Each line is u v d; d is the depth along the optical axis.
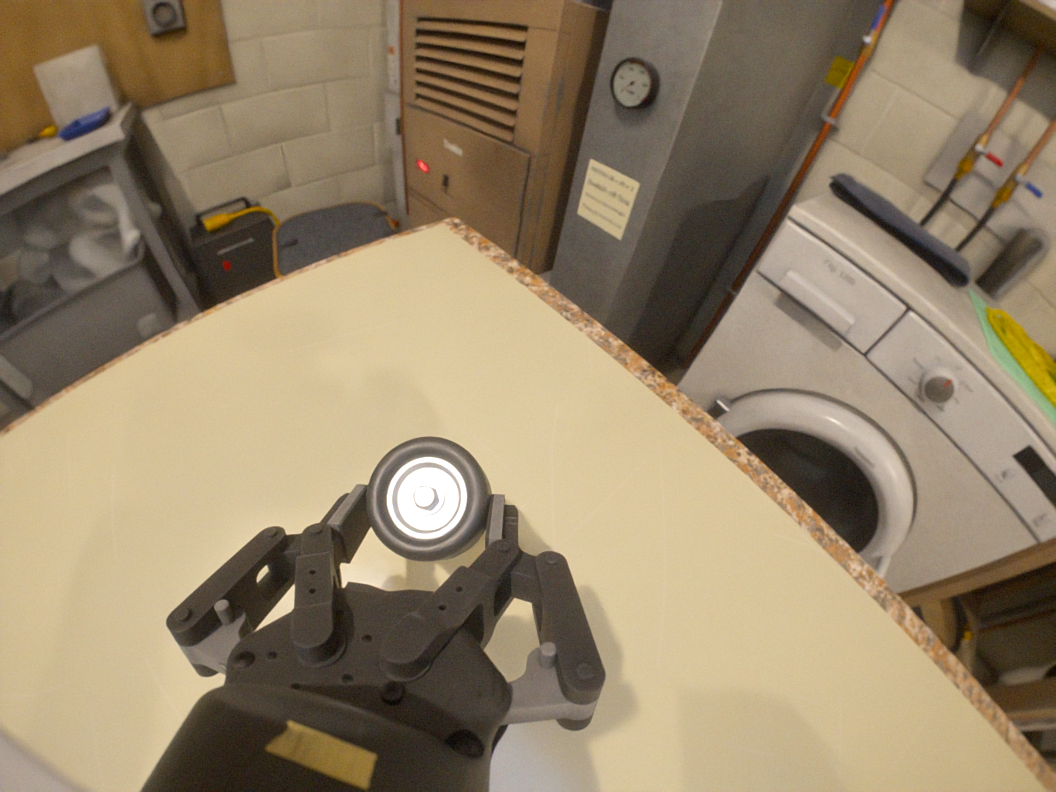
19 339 0.546
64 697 0.105
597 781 0.156
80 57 0.444
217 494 0.217
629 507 0.268
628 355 0.370
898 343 0.398
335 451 0.256
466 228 0.473
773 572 0.248
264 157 1.115
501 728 0.083
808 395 0.556
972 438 0.351
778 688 0.195
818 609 0.232
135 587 0.164
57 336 0.642
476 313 0.367
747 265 1.054
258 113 0.984
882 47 0.501
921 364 0.382
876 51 0.517
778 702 0.189
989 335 0.356
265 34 0.801
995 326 0.373
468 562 0.227
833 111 0.648
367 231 1.087
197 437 0.238
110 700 0.118
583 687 0.083
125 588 0.161
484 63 0.547
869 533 0.517
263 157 1.112
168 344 0.283
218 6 0.630
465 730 0.070
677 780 0.158
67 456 0.195
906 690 0.190
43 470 0.181
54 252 0.710
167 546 0.186
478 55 0.556
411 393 0.298
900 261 0.421
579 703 0.083
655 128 0.468
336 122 1.215
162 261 0.777
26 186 0.388
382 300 0.360
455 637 0.096
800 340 0.520
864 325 0.428
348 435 0.266
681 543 0.255
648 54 0.406
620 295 0.711
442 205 0.874
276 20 0.789
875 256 0.390
